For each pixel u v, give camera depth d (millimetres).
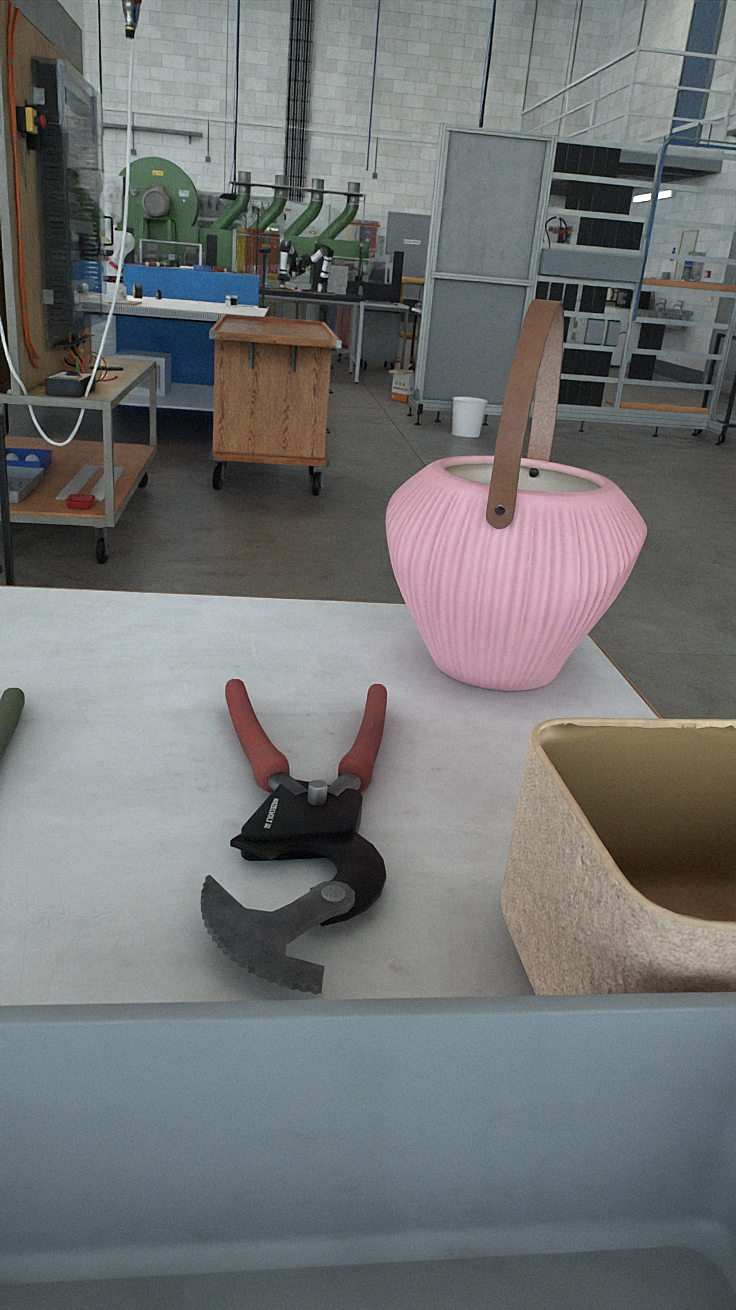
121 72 15845
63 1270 263
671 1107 273
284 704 621
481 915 432
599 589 603
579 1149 275
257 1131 258
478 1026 254
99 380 3454
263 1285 265
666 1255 283
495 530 597
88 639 696
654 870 436
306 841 455
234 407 4620
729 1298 272
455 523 607
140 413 6785
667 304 13479
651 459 6719
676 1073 269
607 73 16284
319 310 12048
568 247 7140
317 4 15724
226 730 580
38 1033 238
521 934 380
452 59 16223
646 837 428
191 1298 260
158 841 466
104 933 400
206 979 380
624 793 416
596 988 307
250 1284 265
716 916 433
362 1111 260
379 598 3415
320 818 468
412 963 399
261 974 365
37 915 408
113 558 3599
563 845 338
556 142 6838
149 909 417
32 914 408
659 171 6987
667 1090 271
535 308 595
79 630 710
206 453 5626
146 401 5811
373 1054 253
